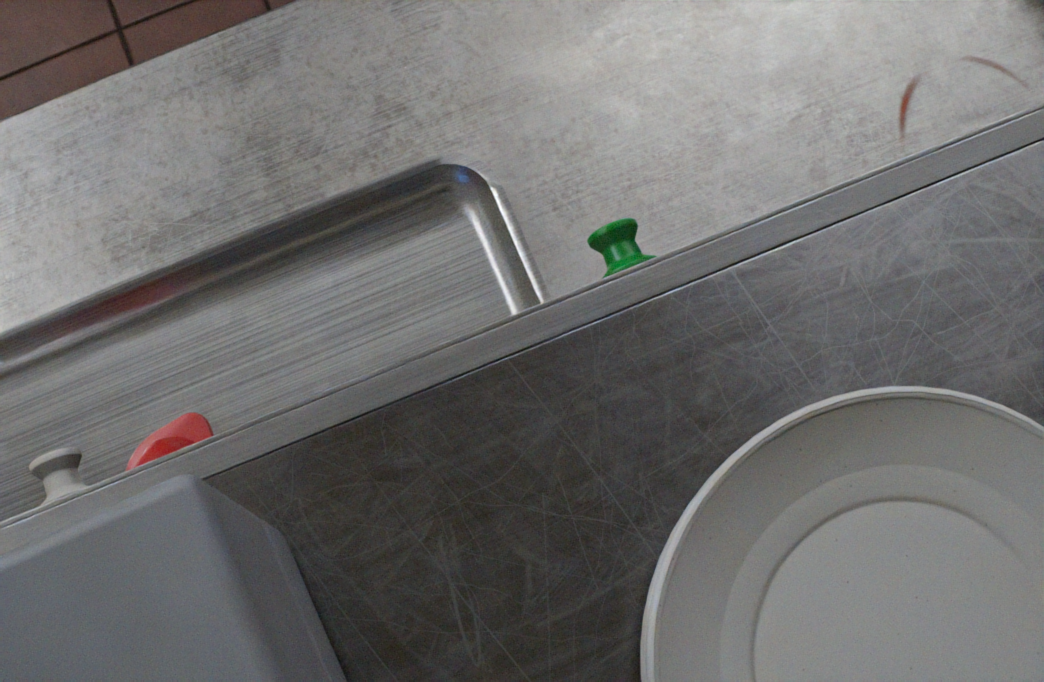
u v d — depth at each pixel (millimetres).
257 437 458
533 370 461
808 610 419
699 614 412
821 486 423
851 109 1012
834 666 416
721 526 415
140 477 455
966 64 1019
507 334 464
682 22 1027
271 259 973
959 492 424
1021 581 420
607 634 443
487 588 446
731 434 456
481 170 969
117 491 454
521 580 447
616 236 488
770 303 466
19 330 947
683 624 409
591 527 450
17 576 321
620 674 440
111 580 320
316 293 970
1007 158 476
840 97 1014
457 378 461
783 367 461
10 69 1993
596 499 452
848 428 421
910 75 1018
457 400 459
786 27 1026
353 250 977
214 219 997
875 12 1028
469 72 1019
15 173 1006
